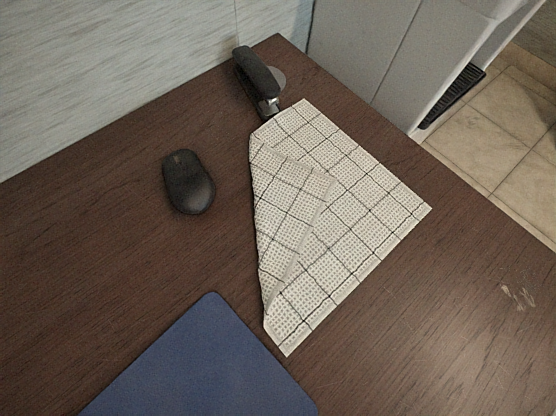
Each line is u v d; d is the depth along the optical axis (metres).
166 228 0.378
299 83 0.497
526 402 0.312
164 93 0.478
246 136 0.445
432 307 0.350
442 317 0.346
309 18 0.590
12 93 0.330
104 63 0.376
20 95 0.337
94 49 0.355
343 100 0.485
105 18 0.339
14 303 0.332
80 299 0.337
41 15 0.297
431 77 0.466
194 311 0.333
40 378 0.303
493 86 1.566
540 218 1.239
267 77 0.420
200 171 0.374
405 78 0.504
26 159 0.399
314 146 0.439
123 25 0.358
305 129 0.452
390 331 0.337
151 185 0.403
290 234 0.375
